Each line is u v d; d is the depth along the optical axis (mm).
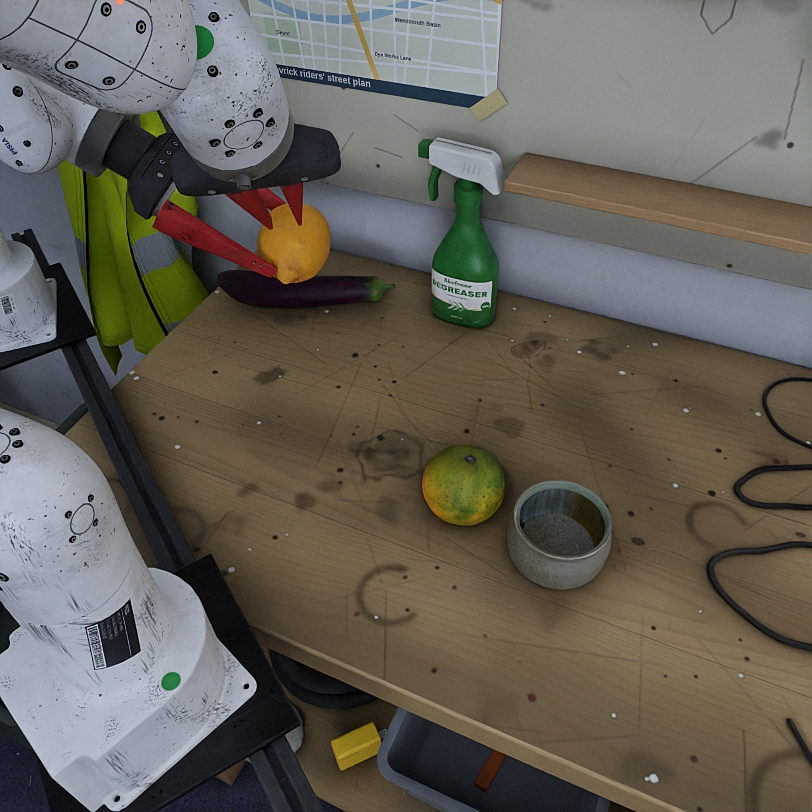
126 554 430
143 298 1097
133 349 1460
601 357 869
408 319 928
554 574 623
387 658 613
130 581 437
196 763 522
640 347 880
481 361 870
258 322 932
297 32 806
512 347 886
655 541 687
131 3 317
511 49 722
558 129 756
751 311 835
